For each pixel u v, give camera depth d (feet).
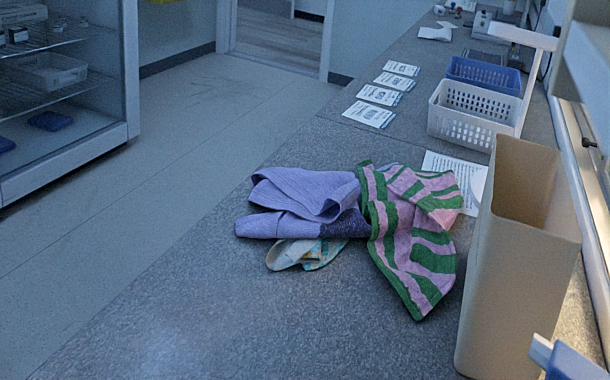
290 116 7.840
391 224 1.836
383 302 1.548
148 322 1.352
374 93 3.310
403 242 1.833
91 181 5.435
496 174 1.724
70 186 5.295
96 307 3.887
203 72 9.106
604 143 0.384
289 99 8.499
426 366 1.349
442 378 1.321
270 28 12.858
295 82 9.334
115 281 4.161
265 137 7.033
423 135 2.796
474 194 2.164
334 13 9.197
